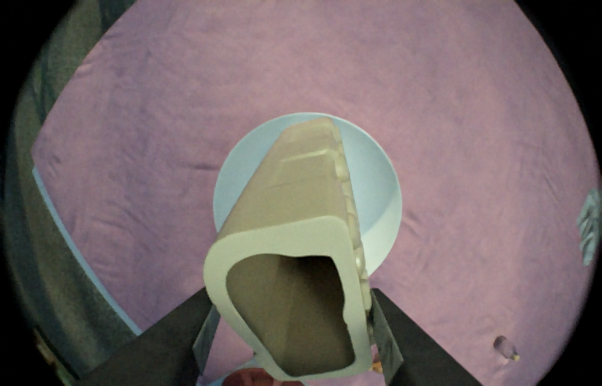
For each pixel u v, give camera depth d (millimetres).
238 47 427
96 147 450
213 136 448
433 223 463
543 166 444
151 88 436
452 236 465
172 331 91
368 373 505
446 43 419
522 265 473
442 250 469
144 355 73
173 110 442
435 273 474
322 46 426
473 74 425
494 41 411
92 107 439
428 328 490
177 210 464
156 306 490
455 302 483
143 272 481
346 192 165
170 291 485
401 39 421
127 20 414
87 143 449
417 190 456
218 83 436
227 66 432
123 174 457
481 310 486
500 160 446
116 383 56
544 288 482
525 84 421
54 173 458
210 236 469
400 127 443
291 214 99
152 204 464
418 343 97
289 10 417
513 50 411
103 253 478
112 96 437
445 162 449
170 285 483
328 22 420
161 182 458
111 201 464
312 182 120
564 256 471
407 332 106
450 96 433
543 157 441
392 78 432
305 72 433
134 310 493
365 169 408
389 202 386
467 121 438
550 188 450
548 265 474
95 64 426
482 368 511
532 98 425
